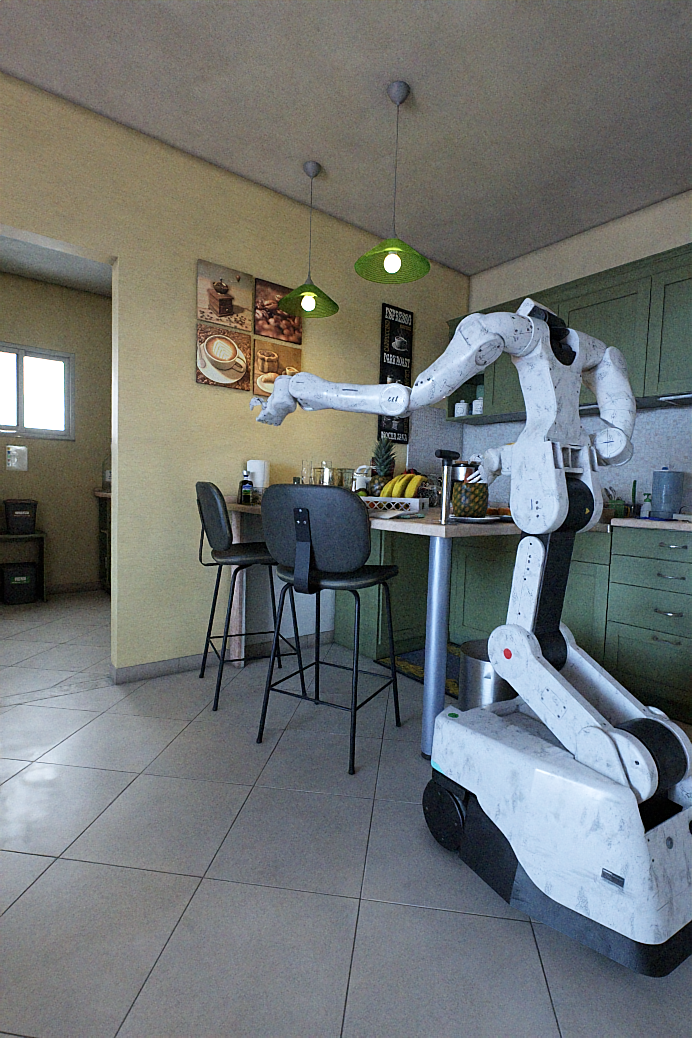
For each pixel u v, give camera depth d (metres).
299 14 1.762
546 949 1.111
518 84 2.033
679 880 1.071
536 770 1.169
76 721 2.093
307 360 3.025
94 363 4.488
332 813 1.553
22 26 1.844
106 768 1.757
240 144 2.444
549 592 1.376
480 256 3.518
